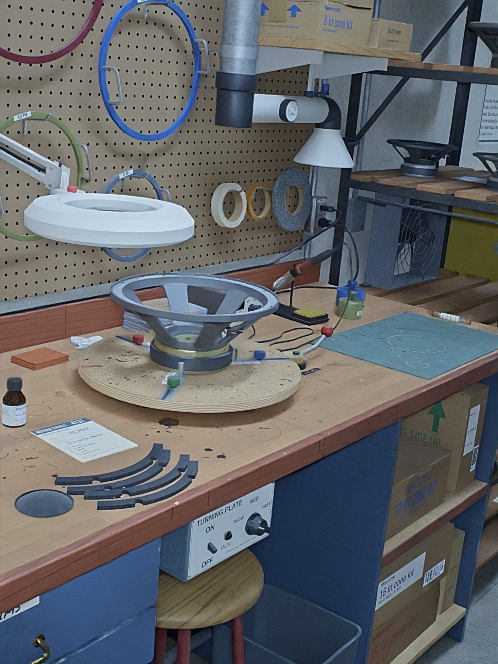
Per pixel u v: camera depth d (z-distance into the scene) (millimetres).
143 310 1567
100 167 1945
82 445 1436
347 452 1986
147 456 1409
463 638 2572
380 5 2674
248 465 1424
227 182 2286
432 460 2179
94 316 2007
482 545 2810
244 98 2005
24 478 1316
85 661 1254
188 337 1731
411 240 2900
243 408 1564
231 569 1637
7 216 1787
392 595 2158
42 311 1887
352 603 2047
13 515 1210
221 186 2241
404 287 2910
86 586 1218
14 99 1735
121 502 1259
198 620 1497
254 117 2067
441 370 1963
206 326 1585
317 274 2672
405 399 1780
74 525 1199
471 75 2349
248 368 1728
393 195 2551
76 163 1891
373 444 1940
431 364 1998
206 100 2153
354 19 2117
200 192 2215
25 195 1809
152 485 1316
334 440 1594
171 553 1371
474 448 2366
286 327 2191
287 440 1532
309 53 2094
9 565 1094
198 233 2246
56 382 1700
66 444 1435
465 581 2506
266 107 2084
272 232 2485
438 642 2543
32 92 1763
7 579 1065
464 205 2421
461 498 2314
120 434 1496
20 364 1769
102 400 1634
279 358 1807
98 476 1329
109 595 1261
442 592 2455
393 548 2042
